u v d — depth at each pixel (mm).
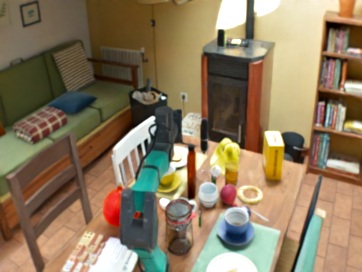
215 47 2711
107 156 3467
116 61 4134
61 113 2979
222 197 1503
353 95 2657
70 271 1233
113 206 1363
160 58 3806
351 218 2572
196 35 3491
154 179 911
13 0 3153
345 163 2967
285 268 1610
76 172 1727
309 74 3061
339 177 2965
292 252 1691
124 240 849
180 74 3751
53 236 2537
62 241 2493
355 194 2812
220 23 3317
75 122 3048
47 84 3477
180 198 1412
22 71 3191
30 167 1473
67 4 3793
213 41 2868
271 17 3052
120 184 1388
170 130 1060
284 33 3045
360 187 2887
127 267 1245
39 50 3550
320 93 3043
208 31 3410
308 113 3193
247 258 1233
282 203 1517
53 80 3543
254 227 1393
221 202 1541
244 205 1518
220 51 2613
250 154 1866
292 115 3280
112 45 4078
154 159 977
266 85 2757
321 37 2894
